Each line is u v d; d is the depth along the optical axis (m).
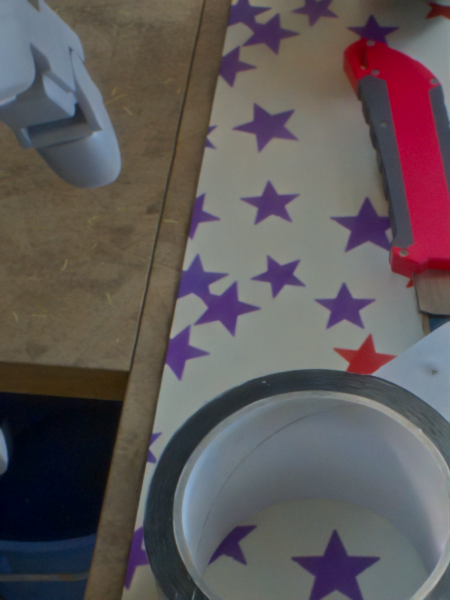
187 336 0.501
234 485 0.435
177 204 0.538
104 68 0.579
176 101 0.569
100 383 0.504
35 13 0.346
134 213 0.536
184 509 0.394
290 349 0.499
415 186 0.518
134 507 0.465
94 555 0.456
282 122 0.560
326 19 0.594
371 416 0.411
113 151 0.409
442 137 0.532
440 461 0.397
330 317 0.507
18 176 0.545
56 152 0.396
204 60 0.582
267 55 0.581
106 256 0.524
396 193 0.516
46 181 0.544
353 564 0.452
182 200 0.540
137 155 0.552
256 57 0.580
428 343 0.485
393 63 0.554
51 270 0.520
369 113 0.541
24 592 0.976
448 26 0.592
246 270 0.518
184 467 0.395
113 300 0.513
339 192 0.540
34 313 0.509
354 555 0.454
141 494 0.466
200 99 0.570
